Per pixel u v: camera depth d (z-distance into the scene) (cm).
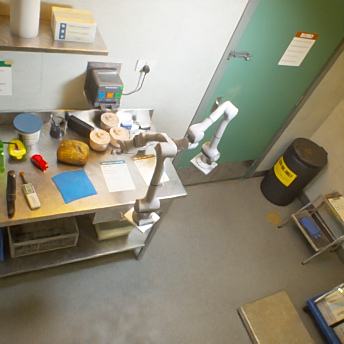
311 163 304.4
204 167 213.8
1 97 177.3
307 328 269.0
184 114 244.7
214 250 289.2
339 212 297.6
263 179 355.9
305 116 311.2
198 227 299.4
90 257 225.7
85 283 236.2
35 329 207.5
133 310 234.9
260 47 221.6
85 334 215.1
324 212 342.0
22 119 179.1
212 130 272.8
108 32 172.5
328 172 333.8
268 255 304.3
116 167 193.7
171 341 229.5
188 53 203.0
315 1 208.4
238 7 190.7
